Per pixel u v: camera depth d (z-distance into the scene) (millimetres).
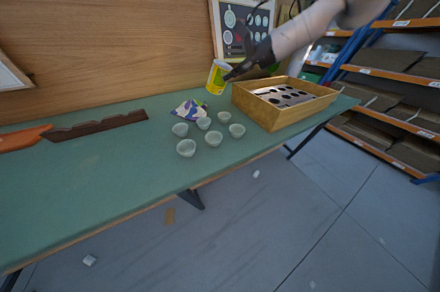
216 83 353
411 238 671
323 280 559
